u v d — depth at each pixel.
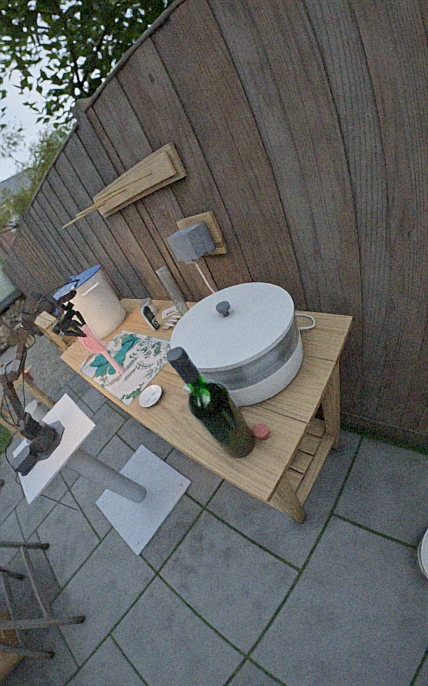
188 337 0.613
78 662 0.691
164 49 0.434
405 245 0.510
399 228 0.492
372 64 0.284
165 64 0.469
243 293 0.666
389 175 0.425
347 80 0.334
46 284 3.174
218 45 0.381
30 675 0.624
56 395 2.751
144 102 0.589
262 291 0.643
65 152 0.942
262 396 0.573
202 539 1.094
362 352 0.852
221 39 0.367
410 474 0.937
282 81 0.393
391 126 0.352
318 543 0.901
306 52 0.324
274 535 0.998
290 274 0.801
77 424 0.976
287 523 1.019
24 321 0.675
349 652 0.528
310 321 0.737
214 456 0.533
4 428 2.717
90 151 0.862
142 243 1.158
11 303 6.225
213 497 1.255
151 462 1.562
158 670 0.640
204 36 0.374
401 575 0.663
